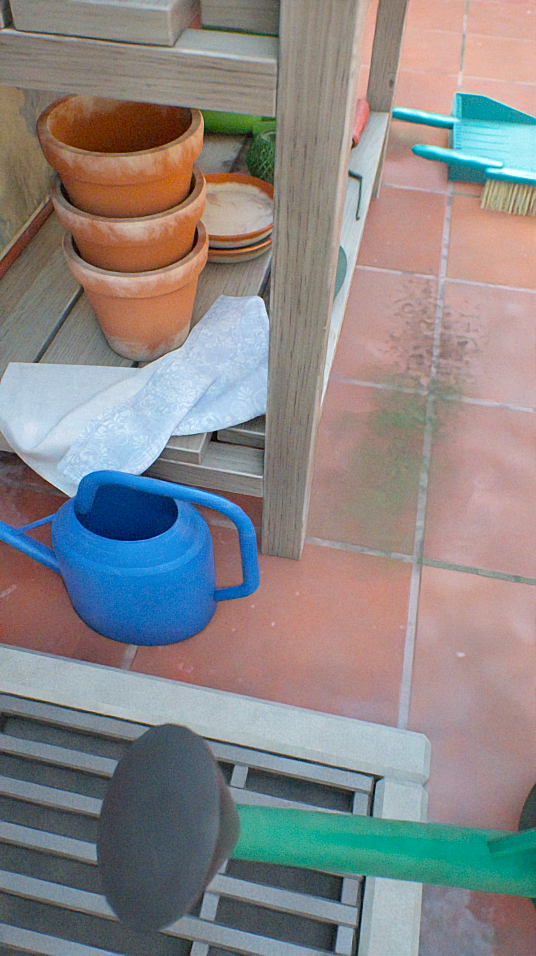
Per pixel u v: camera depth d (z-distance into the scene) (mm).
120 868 275
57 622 671
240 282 787
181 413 634
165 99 399
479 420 856
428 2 1804
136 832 275
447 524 755
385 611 687
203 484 658
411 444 828
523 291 1027
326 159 405
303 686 637
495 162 1128
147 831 271
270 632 670
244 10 388
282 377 537
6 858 539
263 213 832
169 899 255
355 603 692
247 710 585
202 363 692
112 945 506
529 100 1443
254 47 382
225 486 654
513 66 1553
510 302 1008
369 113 1066
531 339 956
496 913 528
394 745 570
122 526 682
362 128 993
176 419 630
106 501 648
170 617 618
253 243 800
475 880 411
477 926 522
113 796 295
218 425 632
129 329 655
